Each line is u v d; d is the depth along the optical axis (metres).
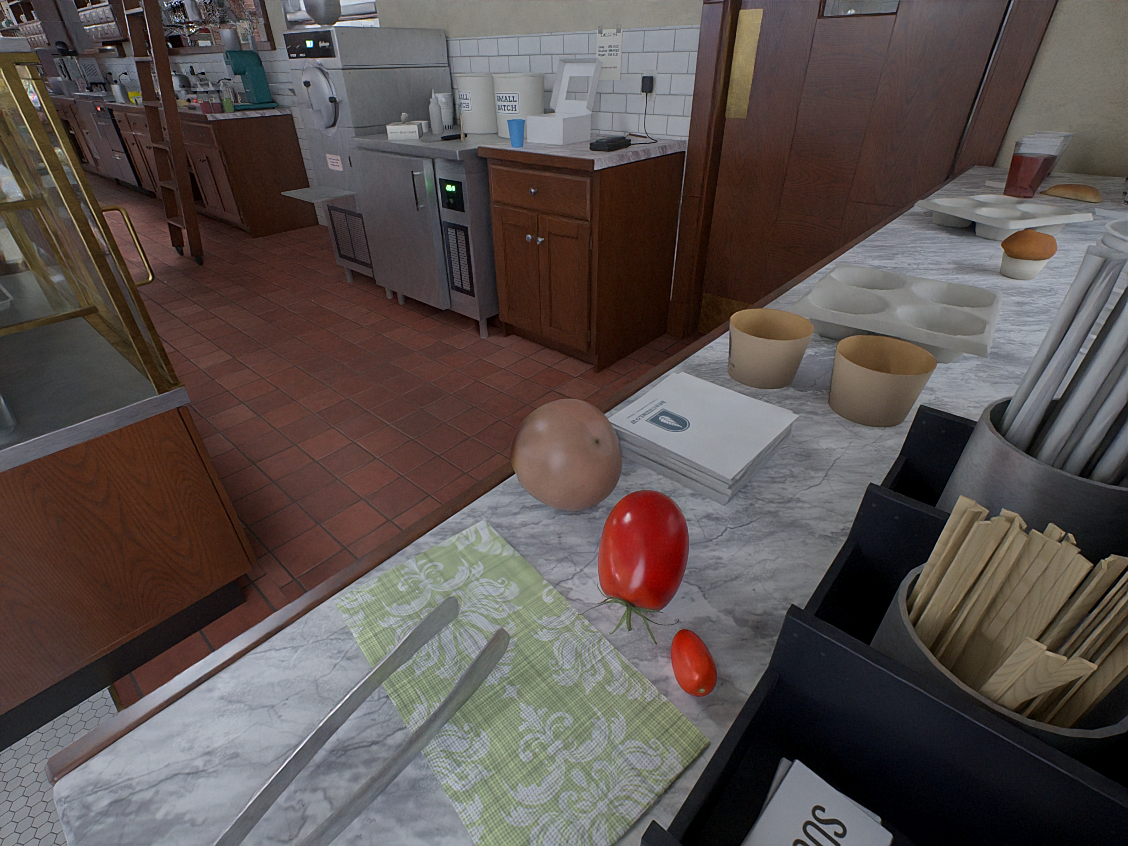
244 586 1.536
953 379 0.614
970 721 0.203
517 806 0.268
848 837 0.220
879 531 0.317
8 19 8.651
